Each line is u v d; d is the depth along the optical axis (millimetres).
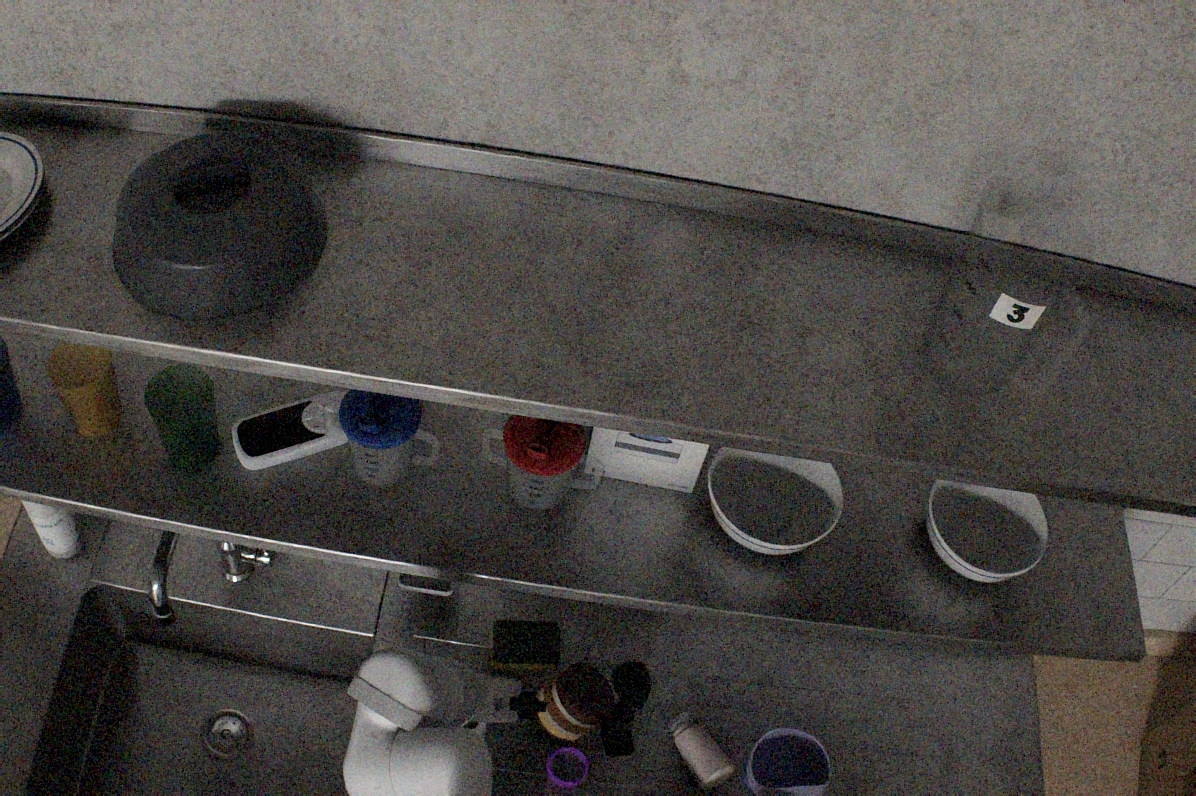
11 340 1210
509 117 1004
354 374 885
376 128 1024
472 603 1610
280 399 1220
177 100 1006
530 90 978
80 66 974
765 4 886
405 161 1039
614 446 1176
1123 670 1688
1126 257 1061
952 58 906
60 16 925
